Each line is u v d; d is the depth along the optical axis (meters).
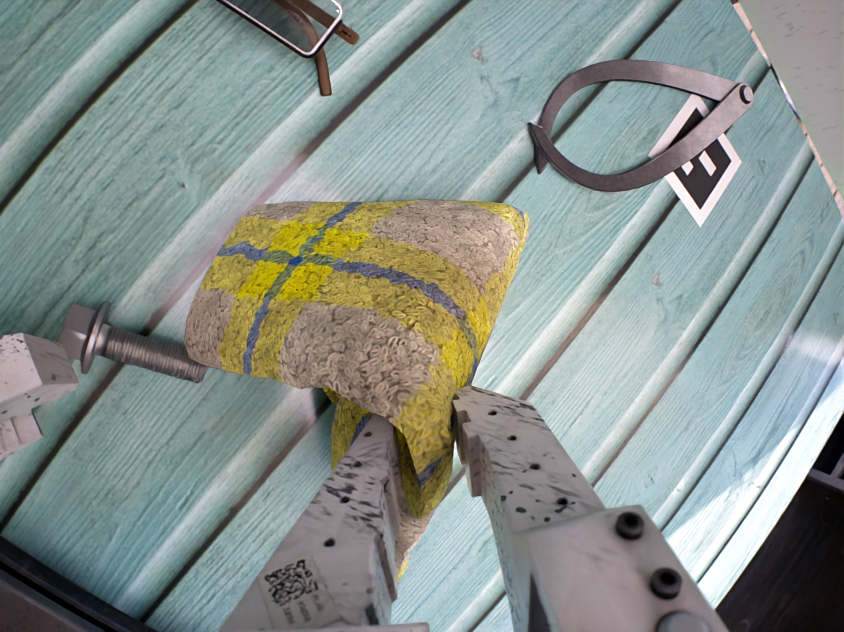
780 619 1.915
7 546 0.157
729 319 0.272
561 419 0.240
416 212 0.155
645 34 0.226
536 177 0.216
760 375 0.290
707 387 0.273
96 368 0.167
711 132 0.240
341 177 0.188
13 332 0.155
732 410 0.285
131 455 0.176
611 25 0.219
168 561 0.185
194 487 0.186
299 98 0.179
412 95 0.193
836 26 0.211
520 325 0.224
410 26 0.188
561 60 0.212
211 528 0.190
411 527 0.115
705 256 0.258
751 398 0.290
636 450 0.261
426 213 0.155
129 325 0.170
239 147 0.174
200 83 0.166
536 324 0.227
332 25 0.156
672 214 0.246
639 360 0.252
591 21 0.215
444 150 0.201
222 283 0.148
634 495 0.266
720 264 0.263
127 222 0.165
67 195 0.156
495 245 0.153
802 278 0.294
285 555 0.073
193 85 0.165
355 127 0.187
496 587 0.243
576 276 0.231
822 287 0.304
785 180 0.276
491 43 0.200
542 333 0.229
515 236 0.164
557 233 0.224
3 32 0.138
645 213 0.240
